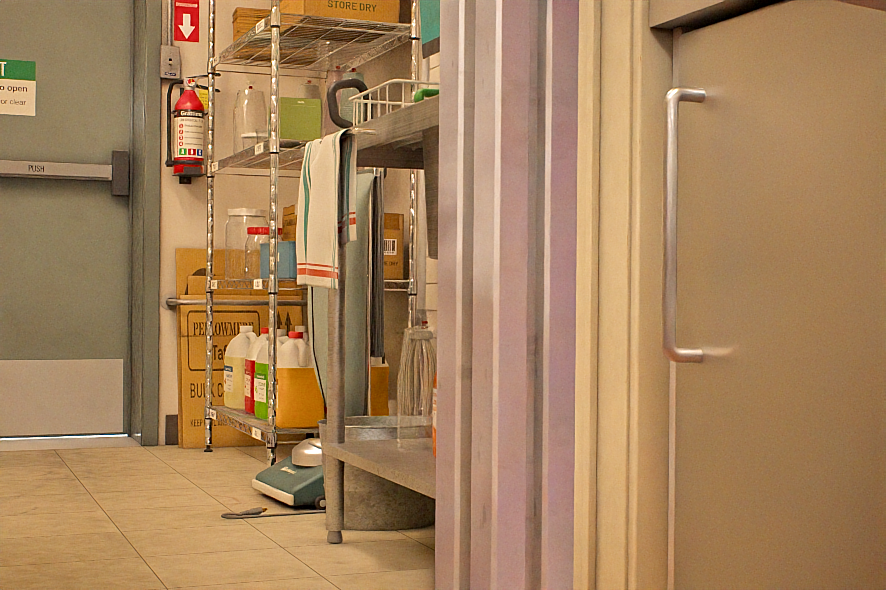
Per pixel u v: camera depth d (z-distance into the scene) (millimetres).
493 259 479
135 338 4791
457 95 499
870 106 1143
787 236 1251
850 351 1165
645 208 1449
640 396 1449
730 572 1335
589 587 1514
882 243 1128
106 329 4861
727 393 1343
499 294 479
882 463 1126
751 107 1307
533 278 497
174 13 4691
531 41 495
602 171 1511
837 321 1182
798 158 1237
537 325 496
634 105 1454
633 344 1452
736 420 1327
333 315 2879
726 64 1349
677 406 1431
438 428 508
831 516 1188
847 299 1170
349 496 3046
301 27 3896
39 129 4765
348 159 2543
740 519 1320
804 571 1224
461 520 499
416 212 3841
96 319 4847
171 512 3273
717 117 1363
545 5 493
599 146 1516
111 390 4868
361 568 2634
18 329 4742
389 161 2981
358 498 3041
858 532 1154
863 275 1150
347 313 3411
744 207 1317
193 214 4725
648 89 1450
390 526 3051
